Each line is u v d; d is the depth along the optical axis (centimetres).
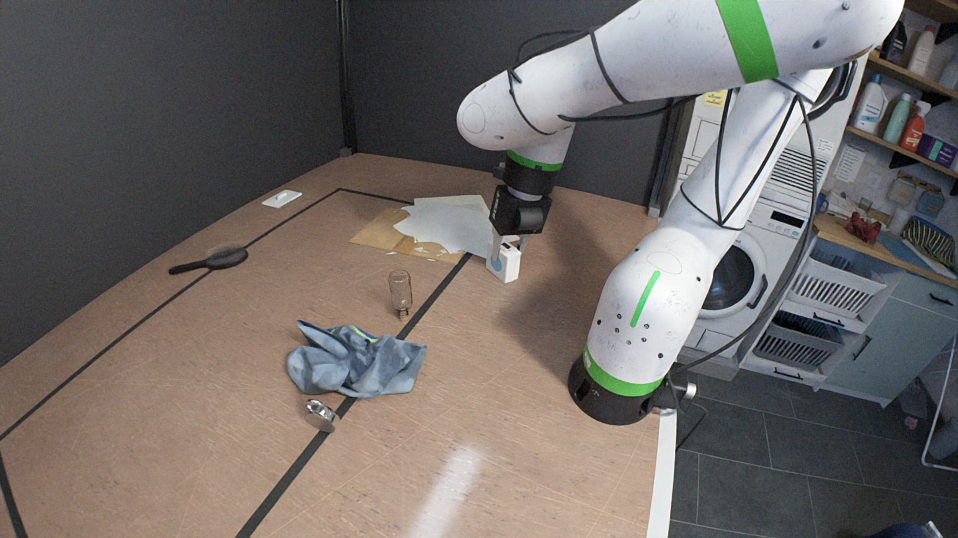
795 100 31.9
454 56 114.1
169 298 67.6
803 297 131.7
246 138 100.6
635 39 28.6
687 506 108.4
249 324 63.8
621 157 112.0
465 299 74.0
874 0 13.5
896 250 101.5
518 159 60.3
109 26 48.9
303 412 49.6
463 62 114.2
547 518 39.0
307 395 52.3
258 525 34.4
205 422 45.0
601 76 33.6
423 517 38.6
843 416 131.3
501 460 45.9
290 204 108.3
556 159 59.5
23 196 42.9
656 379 45.8
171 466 37.8
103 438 37.8
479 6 101.1
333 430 46.4
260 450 43.2
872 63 92.4
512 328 67.6
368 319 67.7
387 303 71.8
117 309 62.4
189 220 88.9
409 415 51.2
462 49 111.7
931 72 86.7
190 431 43.1
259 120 103.0
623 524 37.7
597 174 118.5
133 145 65.9
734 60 23.9
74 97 47.9
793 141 97.6
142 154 69.1
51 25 37.4
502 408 53.1
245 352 57.9
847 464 109.3
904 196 116.3
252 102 97.8
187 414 45.4
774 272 124.9
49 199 48.8
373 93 133.4
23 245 44.7
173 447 40.3
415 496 40.9
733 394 151.2
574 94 37.0
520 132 44.9
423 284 77.4
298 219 99.9
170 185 79.8
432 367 59.2
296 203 109.0
